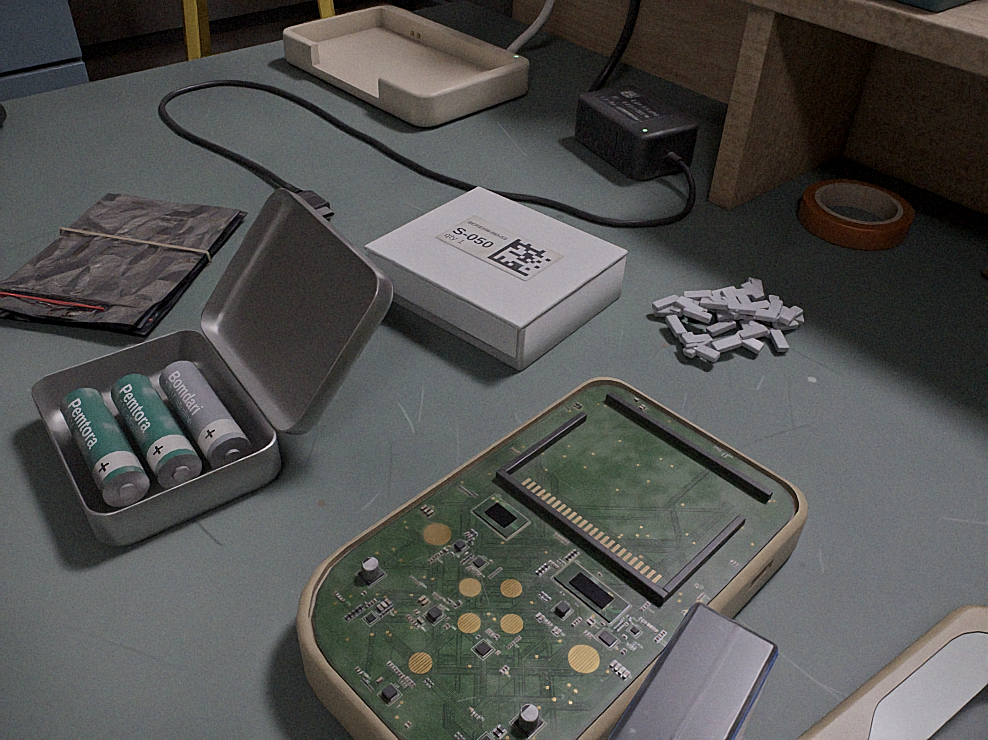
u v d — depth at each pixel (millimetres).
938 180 463
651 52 612
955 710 223
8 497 279
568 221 431
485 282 343
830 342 360
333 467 295
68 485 284
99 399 296
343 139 495
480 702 209
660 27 597
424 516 254
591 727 204
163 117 506
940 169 459
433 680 213
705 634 99
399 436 307
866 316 376
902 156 472
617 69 597
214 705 227
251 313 318
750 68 401
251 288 322
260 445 299
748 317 361
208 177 454
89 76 2271
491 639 223
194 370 309
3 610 247
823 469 302
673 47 596
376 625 225
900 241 422
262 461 277
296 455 298
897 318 375
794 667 241
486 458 273
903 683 229
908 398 334
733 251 414
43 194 434
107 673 233
